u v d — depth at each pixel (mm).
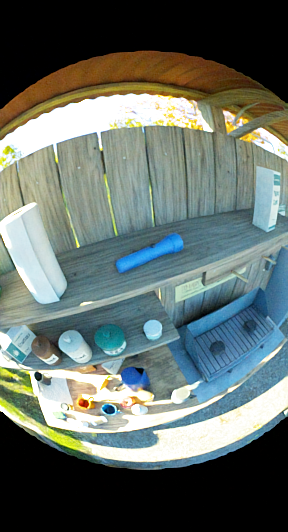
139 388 686
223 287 1072
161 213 630
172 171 550
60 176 431
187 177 581
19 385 1099
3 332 589
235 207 745
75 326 669
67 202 486
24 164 347
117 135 418
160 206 613
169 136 468
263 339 797
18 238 257
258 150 585
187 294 946
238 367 753
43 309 349
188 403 633
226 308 892
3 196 364
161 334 592
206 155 546
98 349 575
